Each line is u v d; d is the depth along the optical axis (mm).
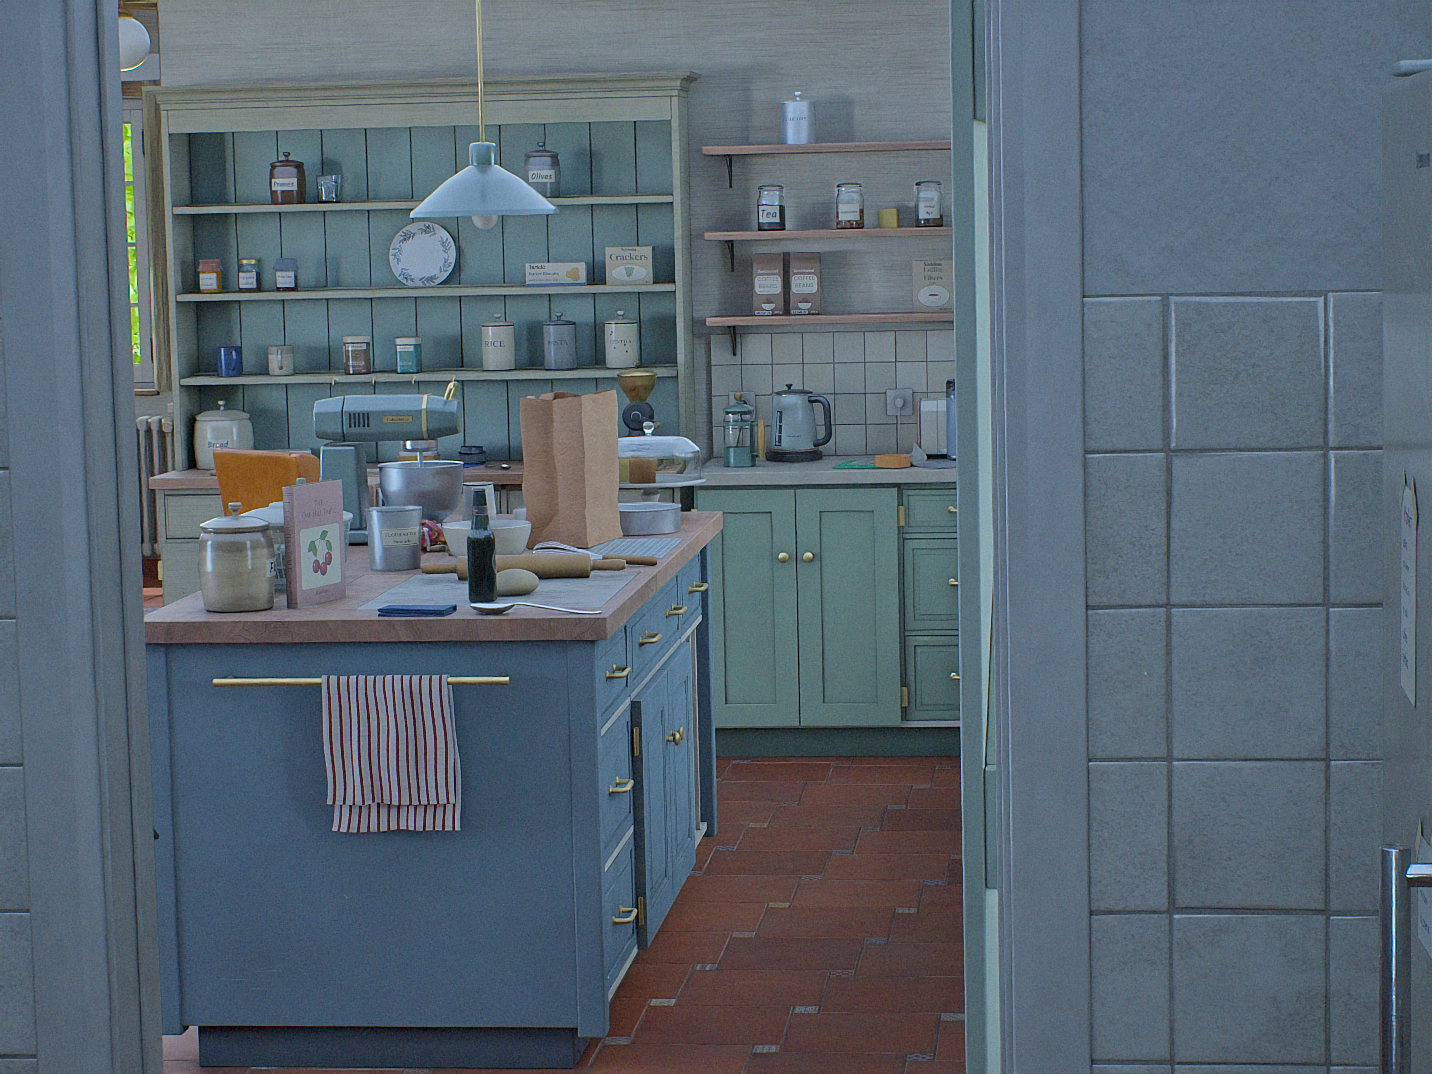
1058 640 3064
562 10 10110
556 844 6172
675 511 7632
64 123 3123
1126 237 3031
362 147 10201
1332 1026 3087
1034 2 3001
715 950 7235
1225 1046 3101
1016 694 3079
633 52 10099
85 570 3171
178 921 6274
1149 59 3010
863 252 10087
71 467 3158
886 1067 6218
